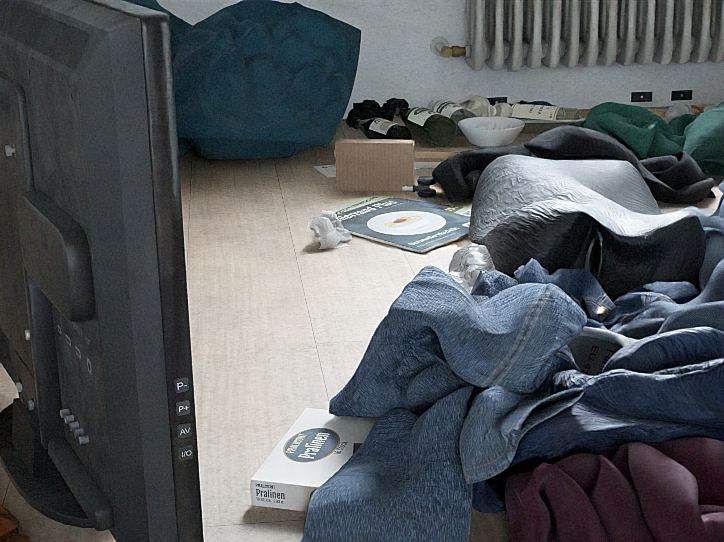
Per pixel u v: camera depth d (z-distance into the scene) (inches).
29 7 50.66
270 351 74.29
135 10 42.82
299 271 88.50
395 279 86.48
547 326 56.87
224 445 62.53
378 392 60.37
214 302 82.64
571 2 131.77
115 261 44.12
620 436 52.80
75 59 43.59
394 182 108.81
